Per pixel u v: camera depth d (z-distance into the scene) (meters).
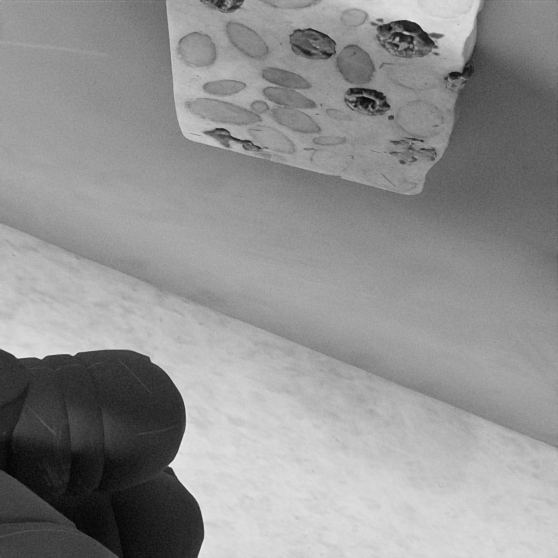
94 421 0.120
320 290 0.414
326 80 0.277
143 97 0.334
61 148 0.373
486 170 0.321
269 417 0.454
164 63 0.317
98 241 0.427
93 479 0.122
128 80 0.329
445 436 0.476
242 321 0.462
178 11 0.268
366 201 0.352
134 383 0.123
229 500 0.440
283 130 0.301
